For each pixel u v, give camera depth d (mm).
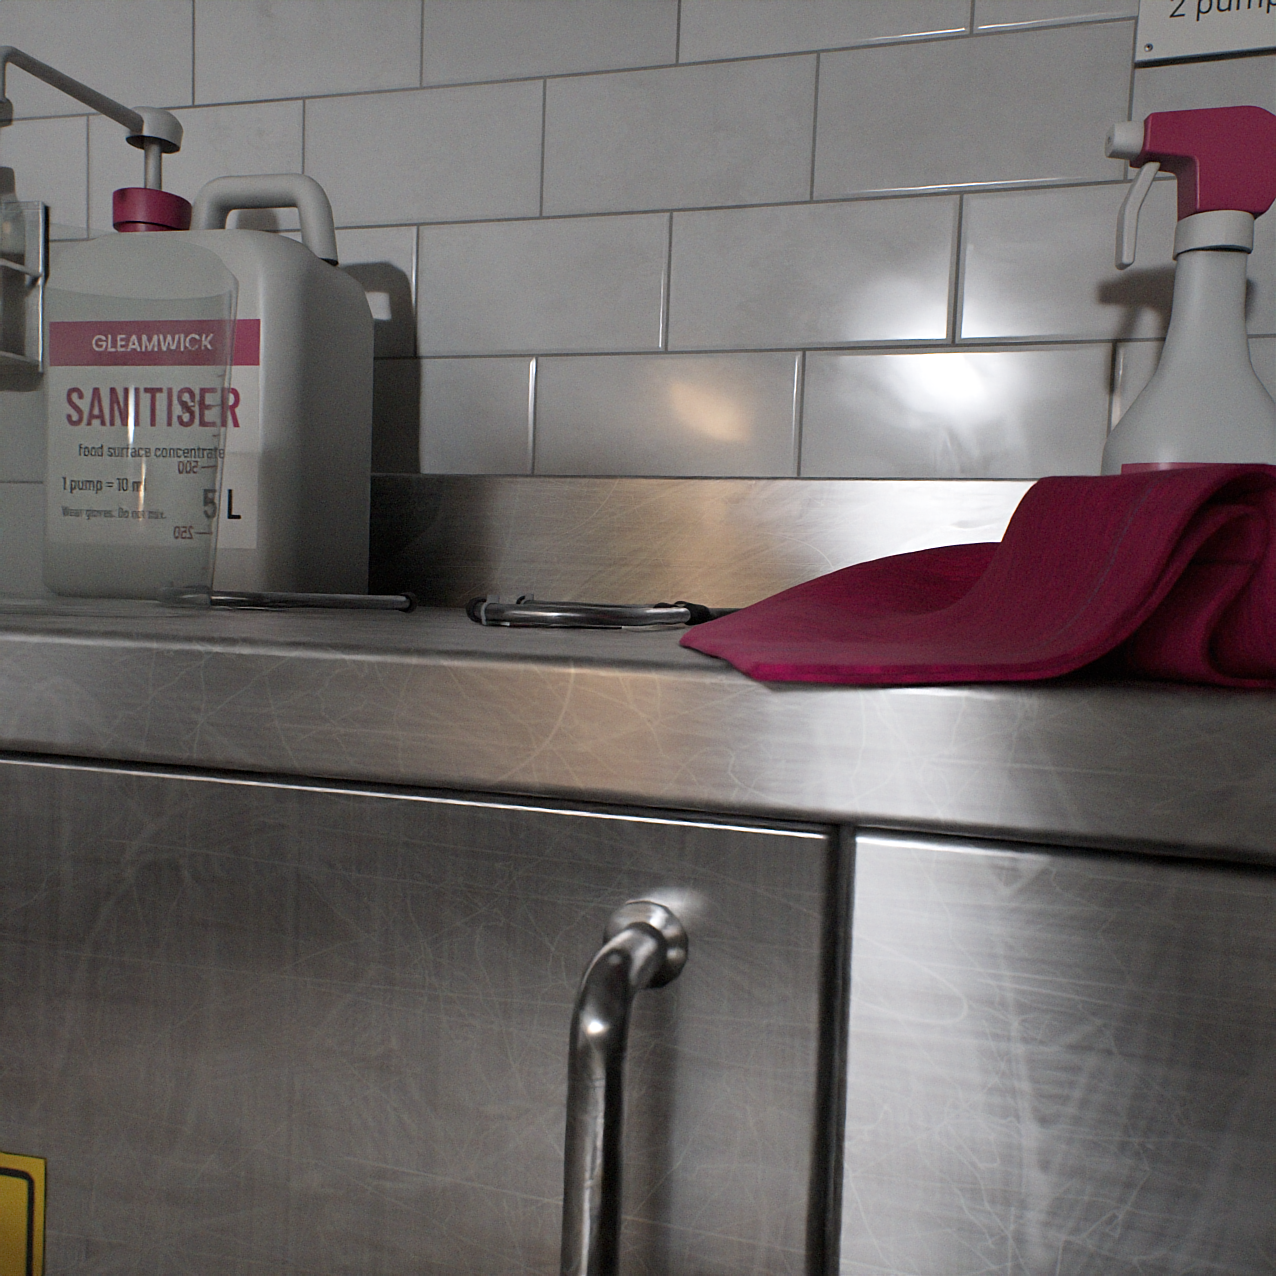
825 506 811
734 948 327
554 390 890
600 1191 291
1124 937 299
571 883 340
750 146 842
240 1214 375
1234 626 296
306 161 943
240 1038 373
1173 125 597
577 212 880
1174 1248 298
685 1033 332
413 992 356
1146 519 302
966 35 799
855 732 304
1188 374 598
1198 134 596
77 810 388
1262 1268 293
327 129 936
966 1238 312
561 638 433
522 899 345
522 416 898
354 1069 362
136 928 383
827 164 828
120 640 368
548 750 328
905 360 817
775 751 310
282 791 367
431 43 909
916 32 808
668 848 332
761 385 845
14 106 1019
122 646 367
